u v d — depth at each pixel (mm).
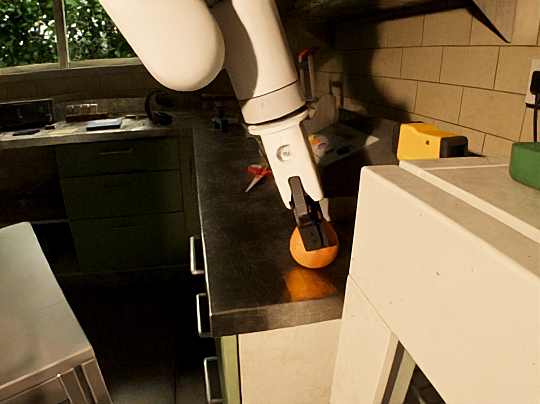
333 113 1044
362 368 328
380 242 282
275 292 437
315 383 489
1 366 283
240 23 327
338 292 437
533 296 141
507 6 617
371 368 309
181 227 1747
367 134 629
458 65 821
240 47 339
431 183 272
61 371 301
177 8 264
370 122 716
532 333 142
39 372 285
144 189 1630
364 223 308
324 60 1688
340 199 609
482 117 766
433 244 214
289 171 387
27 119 1654
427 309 223
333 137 686
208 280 459
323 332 450
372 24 1206
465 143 457
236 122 1580
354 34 1352
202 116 1860
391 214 262
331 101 1028
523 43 624
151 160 1586
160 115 1570
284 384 475
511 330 154
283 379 470
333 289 443
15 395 275
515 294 152
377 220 284
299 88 378
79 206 1586
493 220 199
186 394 1224
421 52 959
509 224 198
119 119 1691
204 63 288
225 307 408
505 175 274
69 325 344
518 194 231
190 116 1864
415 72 1000
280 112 369
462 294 189
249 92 363
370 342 309
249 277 468
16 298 379
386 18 1112
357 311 334
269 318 419
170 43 272
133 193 1625
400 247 253
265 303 416
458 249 191
